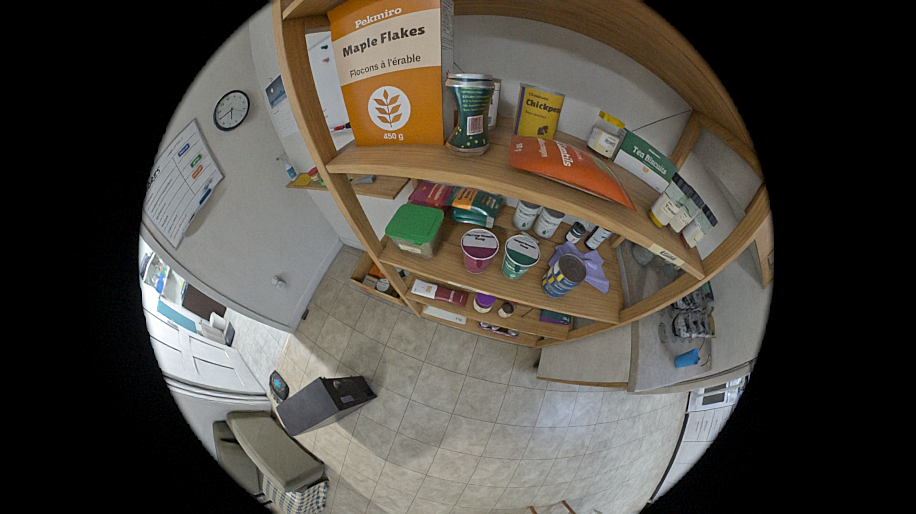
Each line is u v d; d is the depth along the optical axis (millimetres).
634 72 118
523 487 464
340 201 331
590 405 816
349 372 1001
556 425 777
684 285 186
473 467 633
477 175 208
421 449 720
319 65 268
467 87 143
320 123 197
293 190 901
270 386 750
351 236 1438
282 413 393
